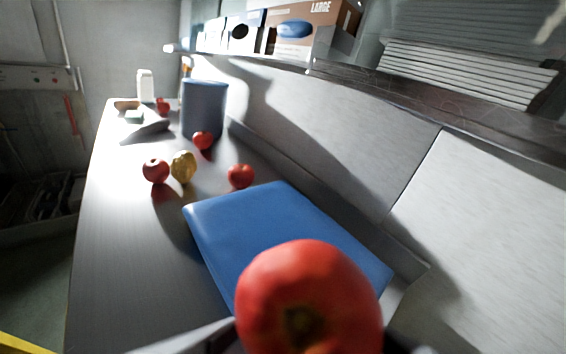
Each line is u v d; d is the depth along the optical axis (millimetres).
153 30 1113
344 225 413
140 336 171
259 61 566
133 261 242
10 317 586
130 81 1205
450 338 264
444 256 266
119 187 358
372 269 261
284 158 536
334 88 386
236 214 304
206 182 450
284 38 367
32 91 849
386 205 342
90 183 343
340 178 420
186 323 196
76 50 915
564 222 157
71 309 169
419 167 284
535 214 176
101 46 984
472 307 237
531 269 182
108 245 249
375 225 352
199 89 542
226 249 242
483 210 219
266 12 406
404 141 297
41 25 762
